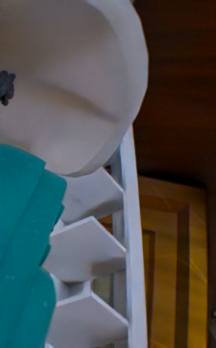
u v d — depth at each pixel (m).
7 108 0.135
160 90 0.201
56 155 0.140
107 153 0.135
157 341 0.207
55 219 0.052
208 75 0.192
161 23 0.177
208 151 0.224
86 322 0.142
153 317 0.212
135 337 0.139
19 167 0.055
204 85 0.196
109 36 0.113
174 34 0.180
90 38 0.114
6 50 0.119
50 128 0.136
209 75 0.192
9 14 0.106
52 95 0.128
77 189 0.175
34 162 0.058
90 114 0.129
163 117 0.212
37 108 0.133
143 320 0.148
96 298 0.132
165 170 0.237
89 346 0.154
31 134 0.140
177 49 0.185
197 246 0.221
